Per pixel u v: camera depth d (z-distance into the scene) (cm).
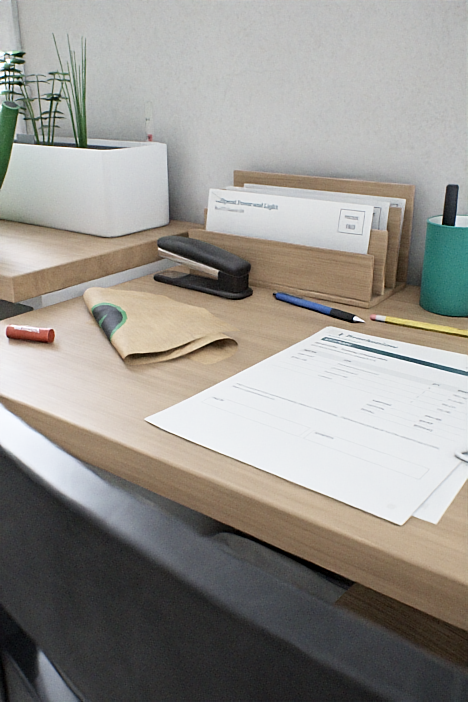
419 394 57.2
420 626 73.9
